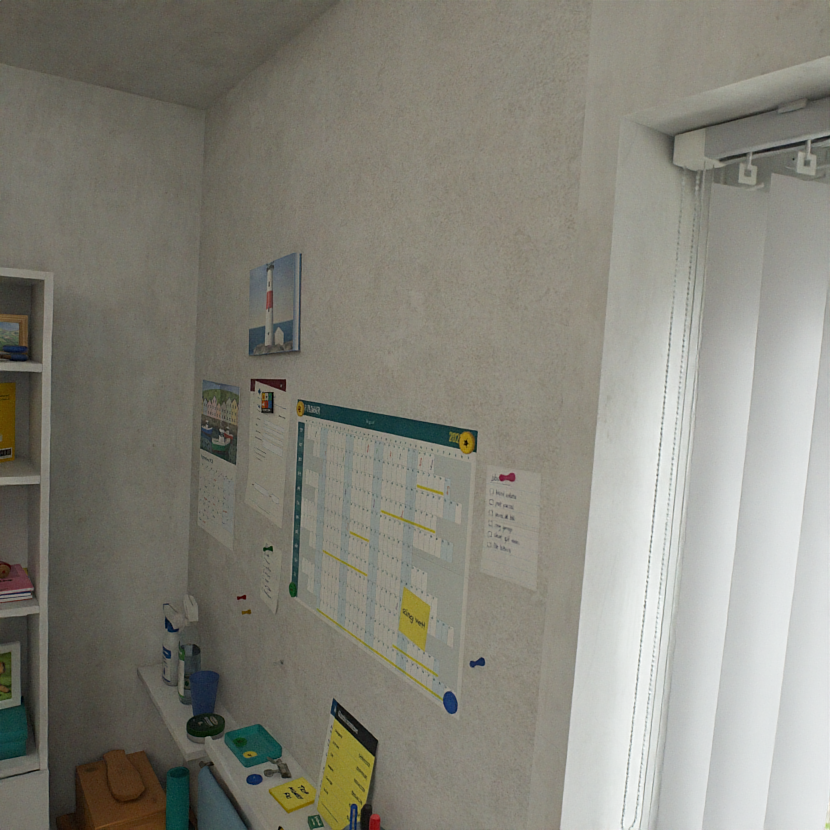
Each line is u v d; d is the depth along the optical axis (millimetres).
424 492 1080
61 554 1914
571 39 830
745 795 759
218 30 1478
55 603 1918
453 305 1021
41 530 1592
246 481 1709
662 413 827
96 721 2010
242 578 1730
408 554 1116
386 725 1169
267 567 1597
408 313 1120
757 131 721
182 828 1713
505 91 928
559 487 845
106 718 2025
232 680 1791
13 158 1752
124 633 2030
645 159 797
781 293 705
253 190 1683
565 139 838
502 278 932
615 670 864
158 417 2022
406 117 1127
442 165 1045
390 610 1160
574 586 824
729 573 793
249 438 1692
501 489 932
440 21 1051
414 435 1103
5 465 1679
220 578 1867
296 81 1482
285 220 1523
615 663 862
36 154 1780
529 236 890
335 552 1322
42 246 1811
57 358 1859
